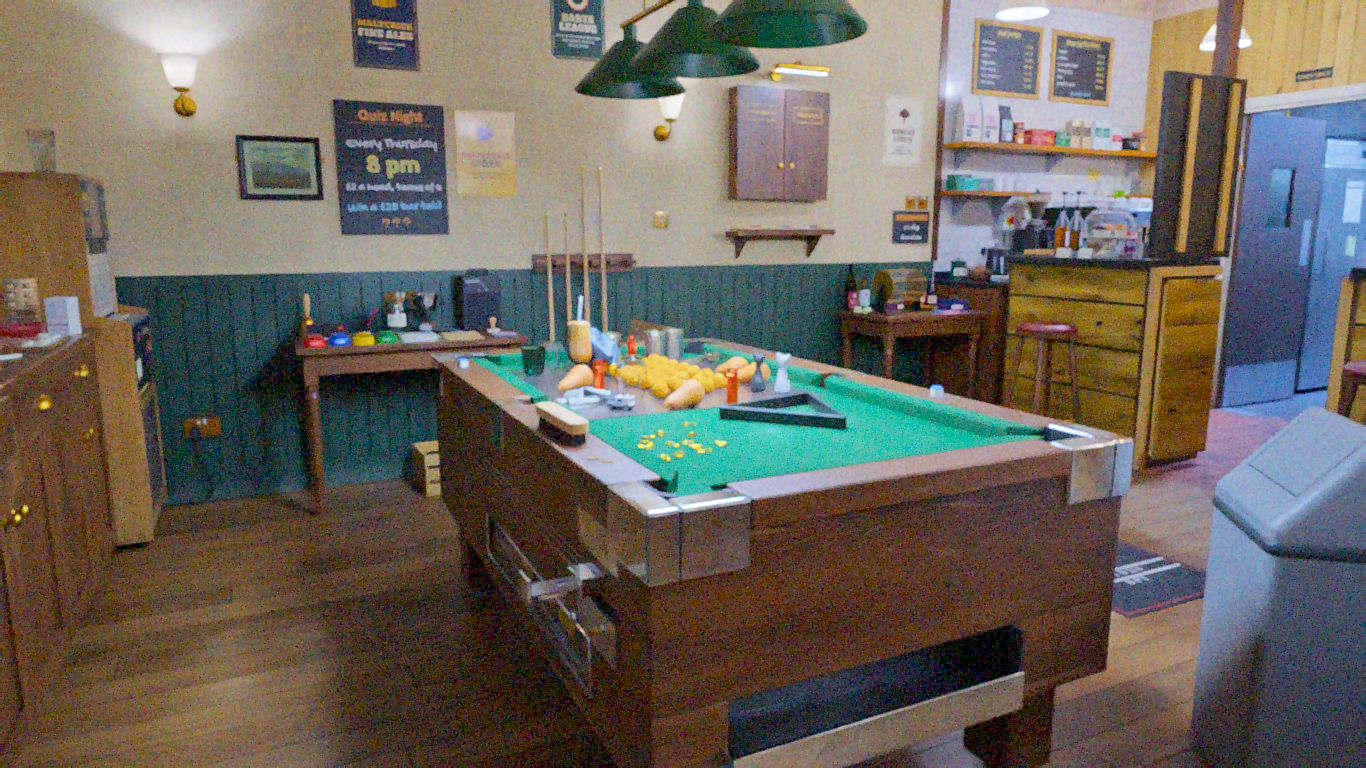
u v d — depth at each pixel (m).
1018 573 1.692
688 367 2.729
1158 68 6.231
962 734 2.145
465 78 4.213
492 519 2.284
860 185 5.339
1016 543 1.676
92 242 3.306
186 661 2.503
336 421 4.190
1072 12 5.895
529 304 4.526
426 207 4.206
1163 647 2.594
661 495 1.397
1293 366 6.359
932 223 5.629
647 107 4.648
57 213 3.073
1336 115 6.813
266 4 3.796
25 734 1.956
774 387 2.551
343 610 2.839
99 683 2.381
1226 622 1.936
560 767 2.011
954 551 1.605
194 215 3.797
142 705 2.271
